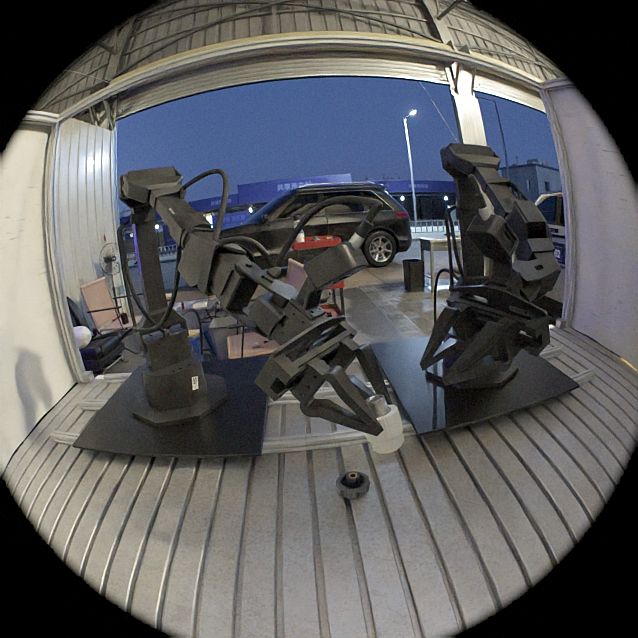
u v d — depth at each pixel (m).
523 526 0.266
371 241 6.413
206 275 0.364
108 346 2.636
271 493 0.414
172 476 0.446
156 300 0.576
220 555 0.303
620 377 0.474
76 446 0.457
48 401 0.621
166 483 0.436
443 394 0.565
